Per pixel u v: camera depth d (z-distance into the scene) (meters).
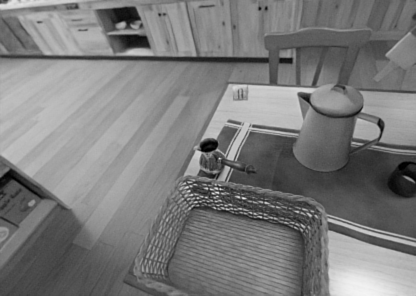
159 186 1.590
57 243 1.407
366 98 0.797
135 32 2.796
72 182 1.746
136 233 1.371
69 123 2.326
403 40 0.338
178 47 2.721
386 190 0.554
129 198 1.559
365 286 0.431
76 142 2.087
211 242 0.527
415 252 0.456
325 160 0.591
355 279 0.441
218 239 0.528
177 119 2.091
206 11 2.299
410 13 2.270
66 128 2.271
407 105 0.743
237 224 0.546
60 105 2.617
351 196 0.557
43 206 1.479
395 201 0.532
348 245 0.484
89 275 1.243
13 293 1.239
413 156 0.608
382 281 0.432
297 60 1.048
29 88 3.078
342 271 0.453
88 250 1.344
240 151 0.715
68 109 2.525
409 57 0.344
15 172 1.249
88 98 2.629
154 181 1.628
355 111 0.489
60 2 2.751
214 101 2.198
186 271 0.491
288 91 0.896
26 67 3.663
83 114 2.404
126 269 1.235
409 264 0.444
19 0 3.098
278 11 2.085
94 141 2.056
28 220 1.420
